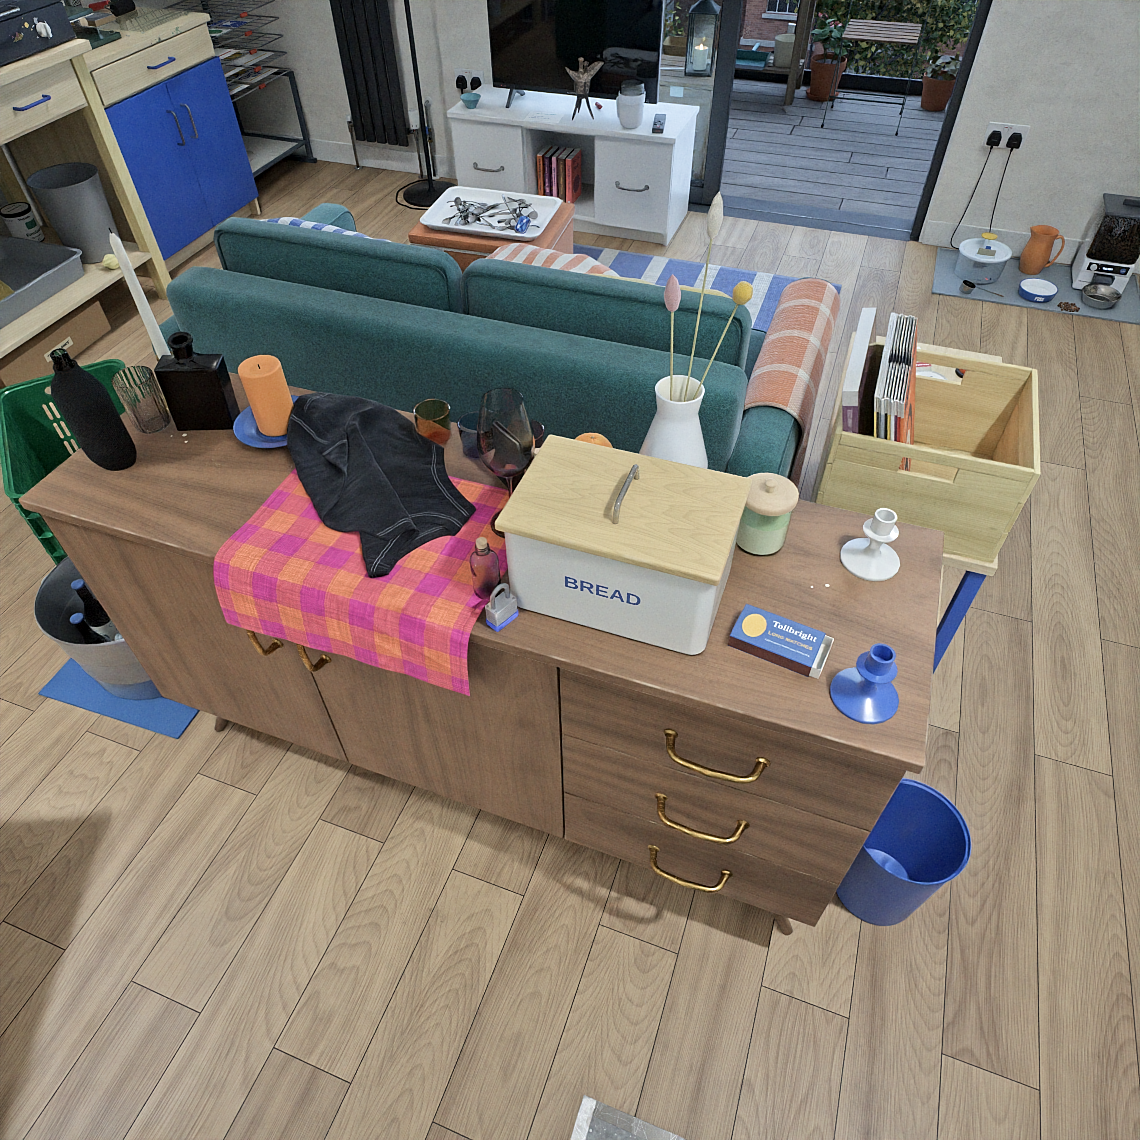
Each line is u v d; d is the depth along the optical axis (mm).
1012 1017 1476
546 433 1762
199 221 3480
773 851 1260
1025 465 1529
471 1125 1381
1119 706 1917
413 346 1726
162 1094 1420
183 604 1393
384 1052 1458
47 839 1744
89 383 1256
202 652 1505
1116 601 2134
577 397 1661
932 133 4362
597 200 3490
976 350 2945
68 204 2926
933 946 1562
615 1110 1391
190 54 3226
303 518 1268
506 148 3473
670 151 3242
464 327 1721
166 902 1647
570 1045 1459
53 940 1601
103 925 1619
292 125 4205
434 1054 1454
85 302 3065
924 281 3290
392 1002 1513
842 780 1062
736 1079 1419
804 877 1283
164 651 1565
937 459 1507
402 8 3609
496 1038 1469
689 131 3412
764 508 1127
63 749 1893
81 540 1362
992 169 3238
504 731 1300
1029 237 3345
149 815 1777
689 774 1190
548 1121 1383
